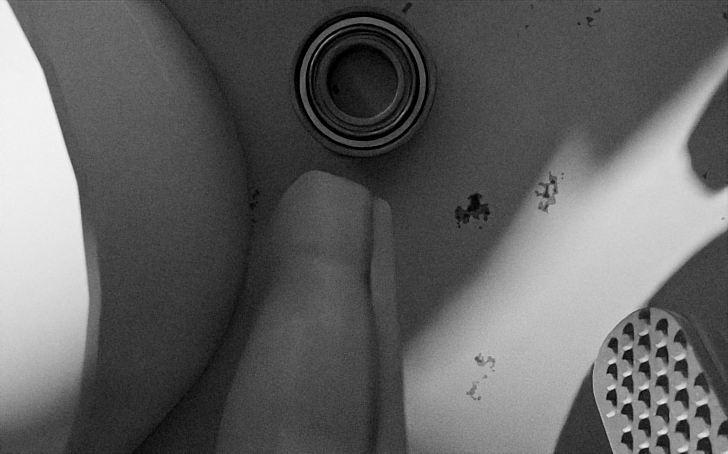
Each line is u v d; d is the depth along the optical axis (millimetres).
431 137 142
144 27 107
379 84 141
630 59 139
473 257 145
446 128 142
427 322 147
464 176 143
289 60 141
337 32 132
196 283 109
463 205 144
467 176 143
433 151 142
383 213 86
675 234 143
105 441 84
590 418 149
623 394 109
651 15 137
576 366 148
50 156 69
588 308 146
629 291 145
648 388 105
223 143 129
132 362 85
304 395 58
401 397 64
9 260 71
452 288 146
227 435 66
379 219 85
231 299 140
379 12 132
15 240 71
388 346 69
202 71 133
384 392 64
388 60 136
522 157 142
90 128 74
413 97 133
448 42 139
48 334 72
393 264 79
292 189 86
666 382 102
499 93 140
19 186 70
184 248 100
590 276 145
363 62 140
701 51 138
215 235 117
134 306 83
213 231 116
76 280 71
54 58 70
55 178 69
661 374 104
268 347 65
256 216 145
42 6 73
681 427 97
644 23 138
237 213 134
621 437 107
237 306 148
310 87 134
